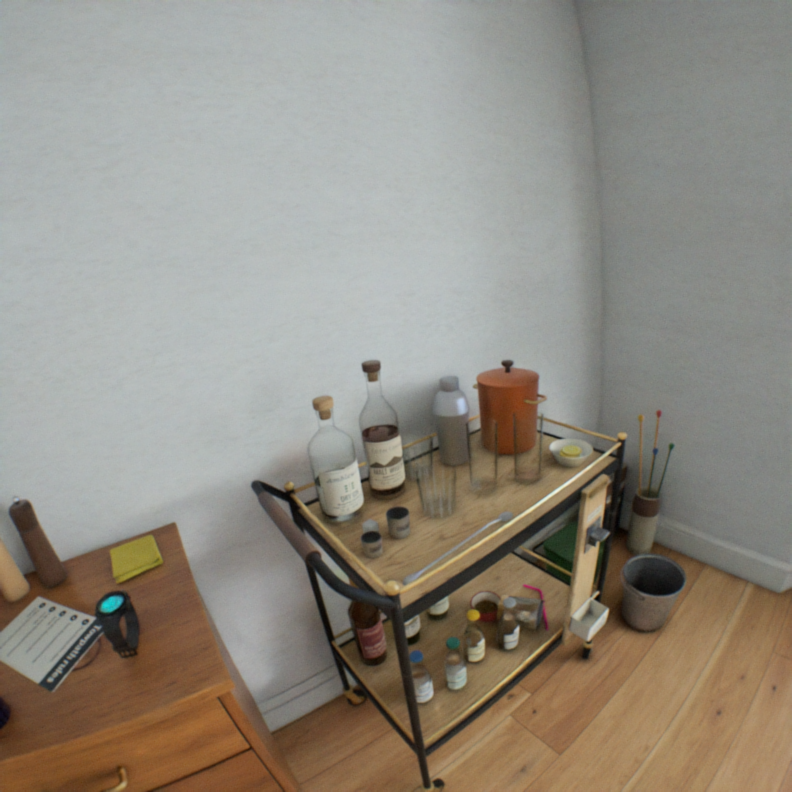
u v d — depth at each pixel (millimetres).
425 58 923
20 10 392
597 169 1453
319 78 785
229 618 915
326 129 827
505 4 1033
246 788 497
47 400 615
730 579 1330
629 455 1694
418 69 919
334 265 914
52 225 563
